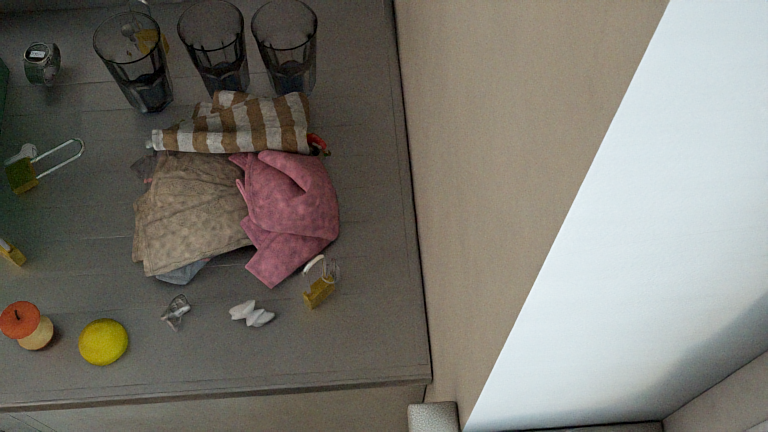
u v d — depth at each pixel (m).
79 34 1.132
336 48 1.120
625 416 0.654
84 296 0.941
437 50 0.667
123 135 1.048
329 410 1.065
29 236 0.978
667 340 0.460
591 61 0.257
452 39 0.573
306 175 0.924
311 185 0.914
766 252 0.347
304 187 0.926
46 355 0.906
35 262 0.962
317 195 0.917
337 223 0.958
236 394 0.898
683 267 0.356
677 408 0.640
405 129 1.054
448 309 0.707
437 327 0.816
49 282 0.949
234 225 0.930
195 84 1.090
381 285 0.948
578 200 0.287
